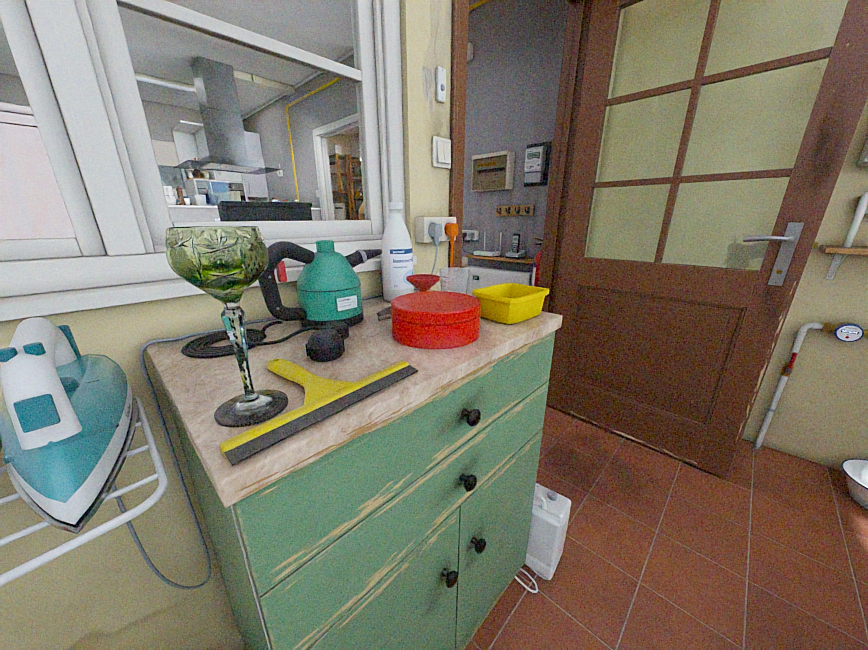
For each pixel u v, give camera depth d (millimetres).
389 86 840
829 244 1374
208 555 722
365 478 422
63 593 586
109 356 558
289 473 329
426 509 543
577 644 898
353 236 880
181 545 712
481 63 2235
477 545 677
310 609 405
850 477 1325
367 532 449
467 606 766
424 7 839
